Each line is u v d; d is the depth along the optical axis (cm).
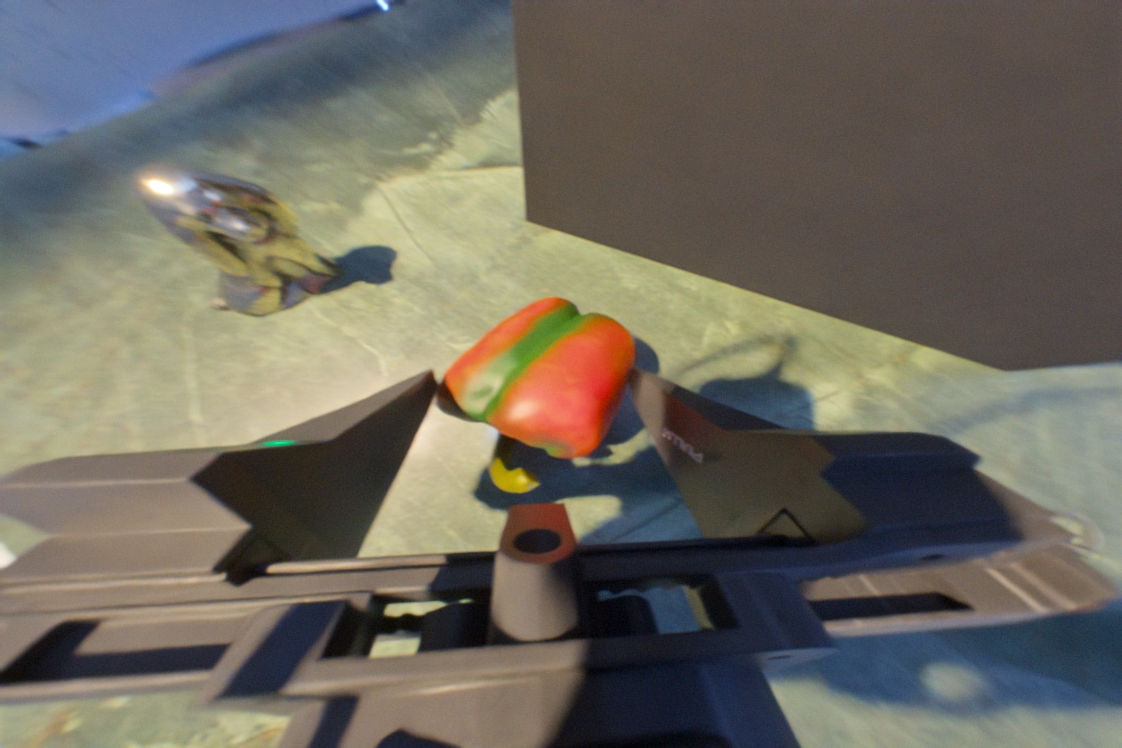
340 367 17.6
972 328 17.3
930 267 14.4
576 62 11.0
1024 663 15.7
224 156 21.0
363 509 8.3
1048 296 13.9
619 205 16.9
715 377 18.8
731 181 13.5
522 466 16.7
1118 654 16.1
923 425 18.9
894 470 5.4
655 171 14.2
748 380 18.9
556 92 12.2
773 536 6.0
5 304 17.3
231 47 49.6
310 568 5.3
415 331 18.4
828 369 19.5
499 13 26.8
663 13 9.1
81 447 15.6
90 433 15.8
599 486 16.7
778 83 9.8
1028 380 20.2
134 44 20.8
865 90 9.3
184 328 17.6
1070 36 7.2
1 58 17.6
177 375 16.9
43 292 17.6
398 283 19.2
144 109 21.6
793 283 18.5
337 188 20.8
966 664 15.5
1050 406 19.8
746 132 11.4
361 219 20.3
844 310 19.4
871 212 12.8
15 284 17.7
